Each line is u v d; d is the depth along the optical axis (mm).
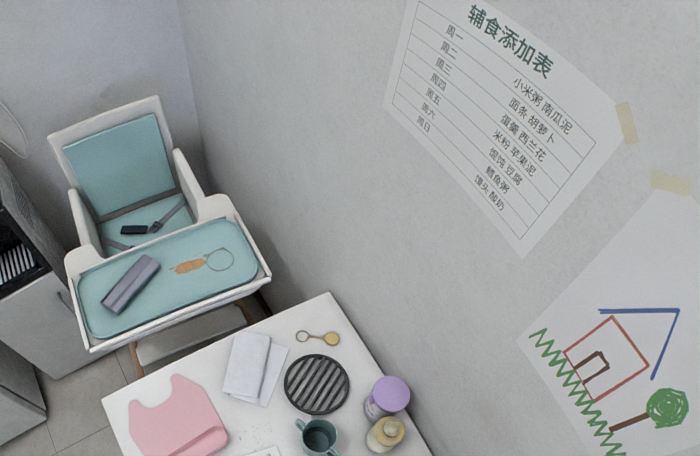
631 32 164
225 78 852
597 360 382
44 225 1248
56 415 1642
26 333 1303
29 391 1515
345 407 888
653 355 311
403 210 574
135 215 1219
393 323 794
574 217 324
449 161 433
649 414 341
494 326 524
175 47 940
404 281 680
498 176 380
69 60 829
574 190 306
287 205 965
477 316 548
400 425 780
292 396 882
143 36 863
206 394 892
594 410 416
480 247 471
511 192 377
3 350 1418
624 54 182
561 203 328
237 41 690
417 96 409
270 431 875
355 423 880
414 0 310
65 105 952
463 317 579
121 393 896
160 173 1151
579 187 299
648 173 230
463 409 703
